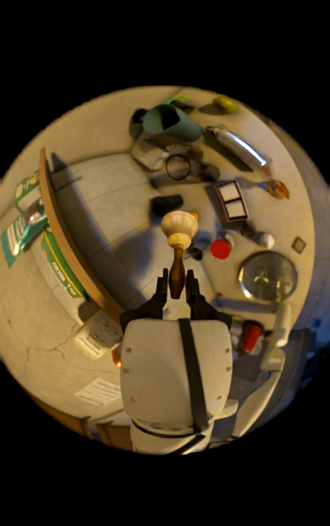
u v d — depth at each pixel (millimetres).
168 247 460
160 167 334
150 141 237
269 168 98
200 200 359
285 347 627
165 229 214
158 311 102
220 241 323
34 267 176
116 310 160
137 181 383
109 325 209
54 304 216
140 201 393
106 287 318
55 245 147
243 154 107
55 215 101
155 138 224
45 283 202
